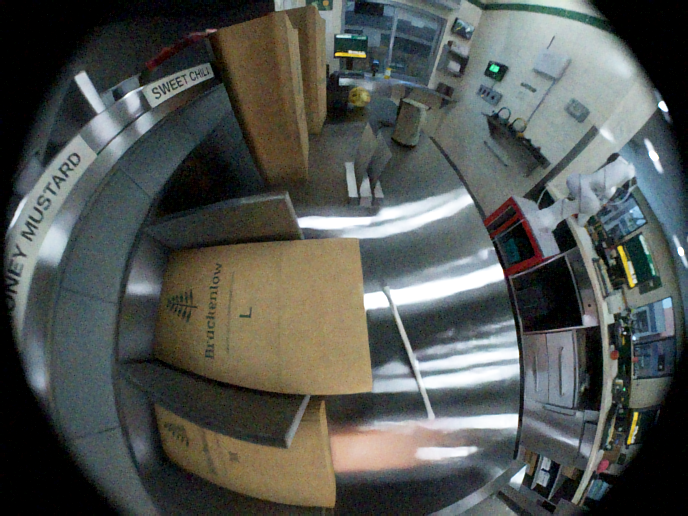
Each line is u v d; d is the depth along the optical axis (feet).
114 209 0.248
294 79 0.443
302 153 0.789
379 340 0.632
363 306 0.559
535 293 2.620
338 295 0.569
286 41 0.251
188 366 0.378
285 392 0.411
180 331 0.432
